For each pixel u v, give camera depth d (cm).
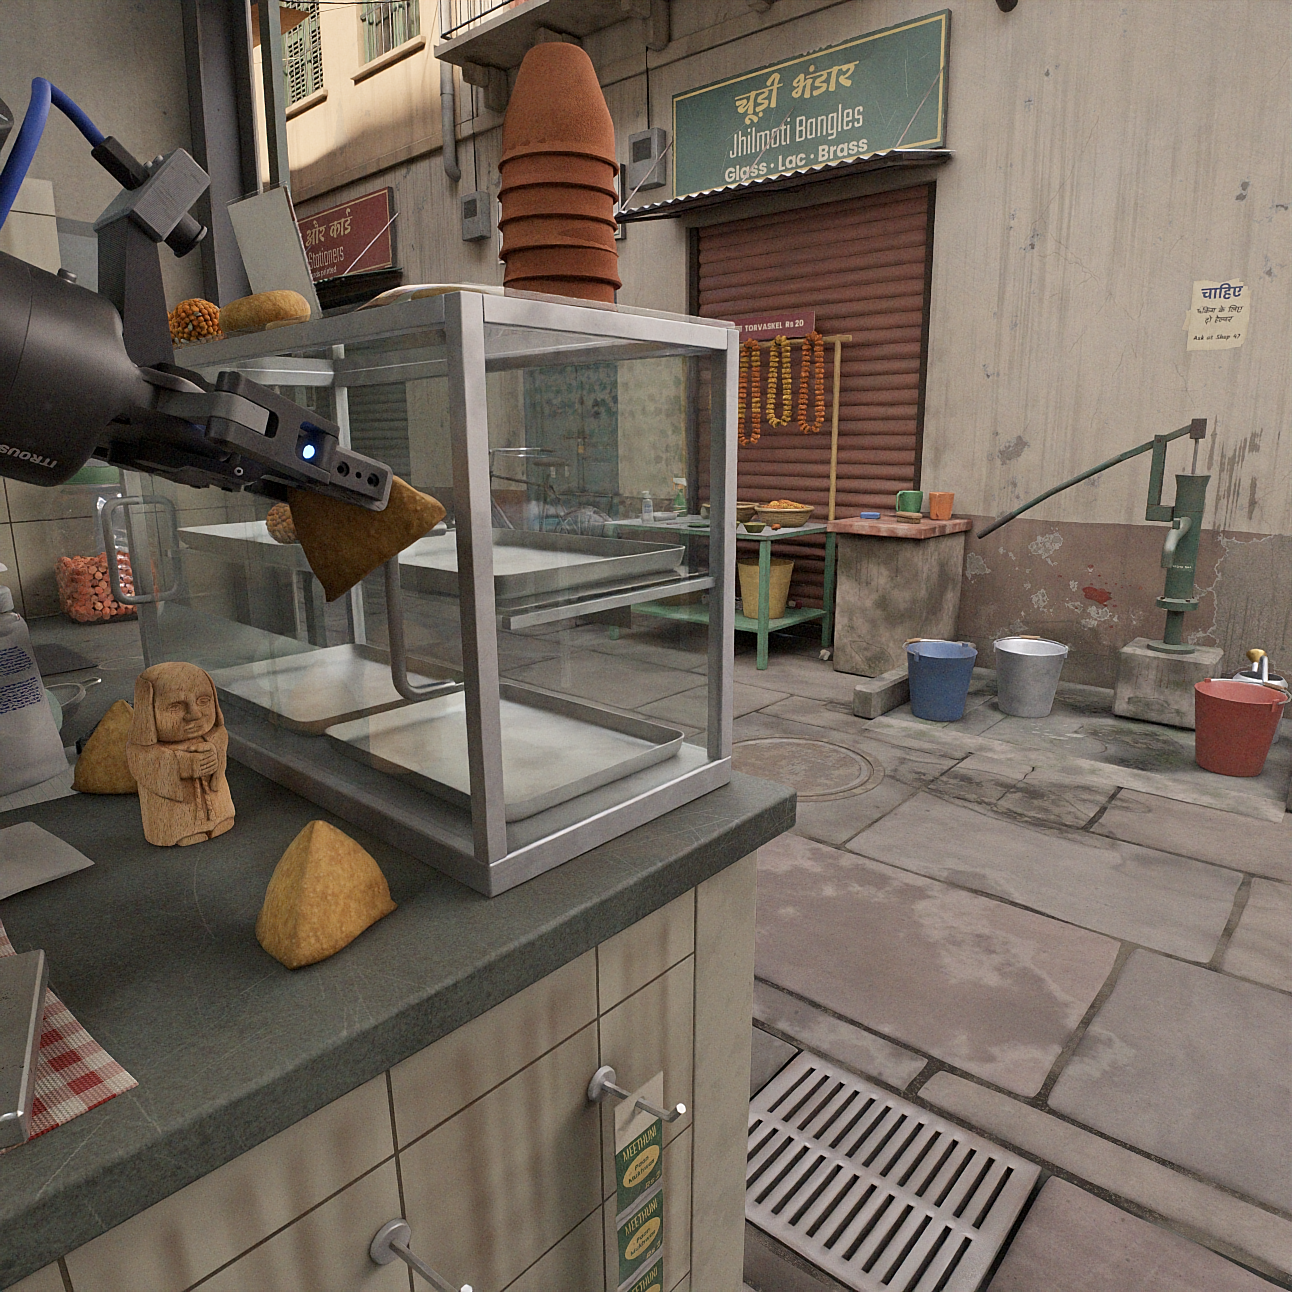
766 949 193.6
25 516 128.6
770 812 63.3
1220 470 343.5
